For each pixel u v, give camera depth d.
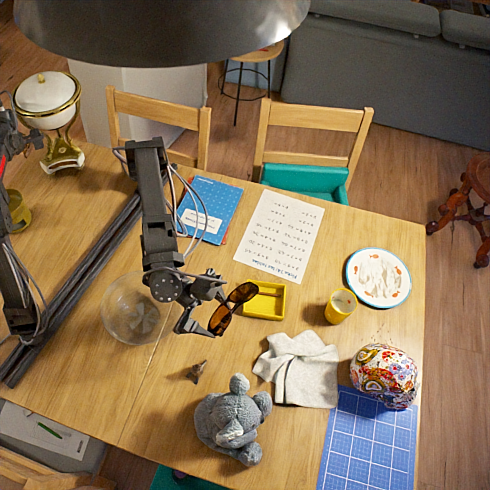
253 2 0.424
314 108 1.498
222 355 1.099
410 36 2.182
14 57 3.306
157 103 1.532
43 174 1.505
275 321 1.155
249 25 0.431
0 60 3.287
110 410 1.012
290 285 1.223
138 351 1.109
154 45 0.416
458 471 1.494
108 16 0.408
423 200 2.346
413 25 2.112
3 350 1.107
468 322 1.879
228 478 0.911
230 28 0.423
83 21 0.418
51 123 1.266
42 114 1.217
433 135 2.546
